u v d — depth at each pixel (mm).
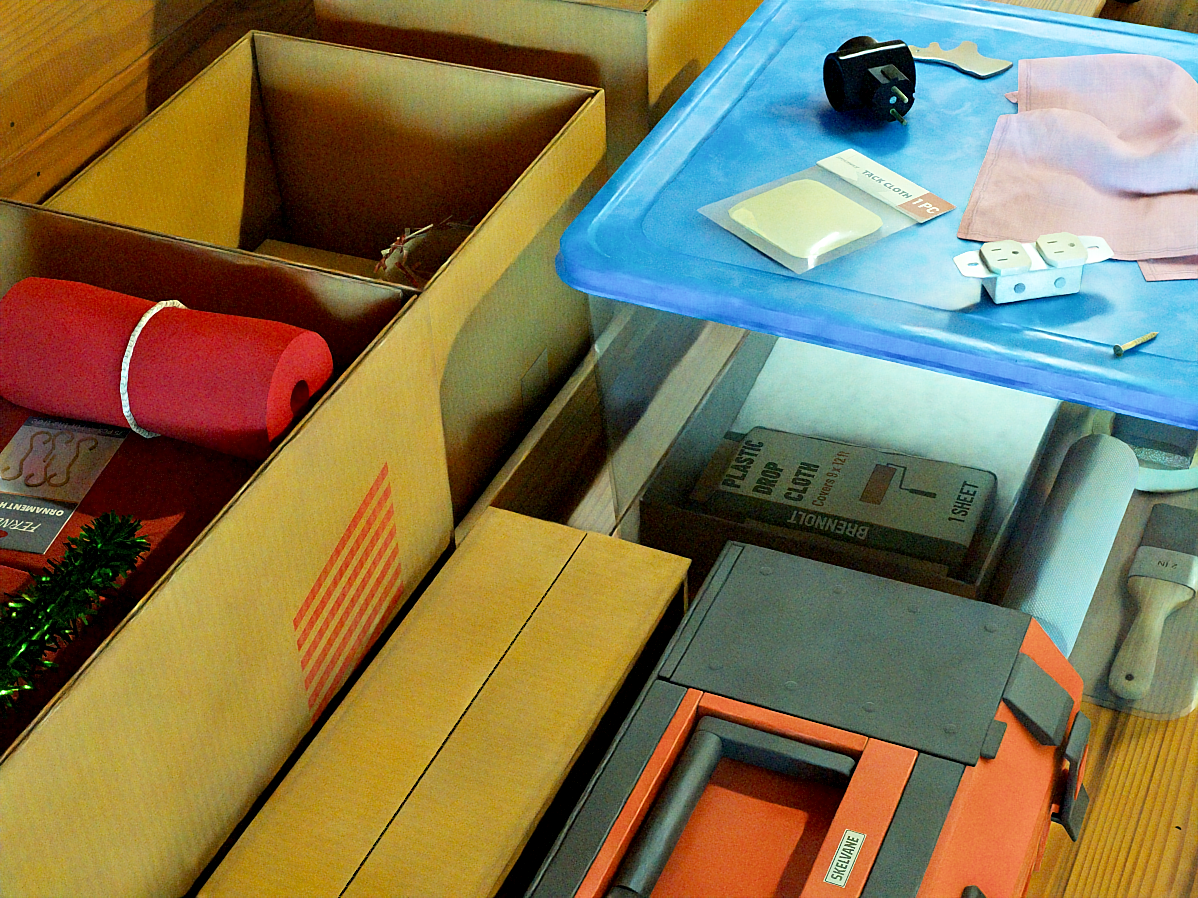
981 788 1142
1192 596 1525
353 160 1734
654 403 1770
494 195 1695
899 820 1115
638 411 1762
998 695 1188
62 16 1653
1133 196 1428
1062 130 1465
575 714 1208
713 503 1587
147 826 1077
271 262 1284
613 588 1294
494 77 1628
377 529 1260
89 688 996
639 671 1278
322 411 1158
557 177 1547
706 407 1660
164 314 1201
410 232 1769
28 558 1157
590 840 1113
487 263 1461
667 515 1557
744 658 1221
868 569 1500
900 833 1108
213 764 1131
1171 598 1517
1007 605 1468
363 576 1256
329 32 1794
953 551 1524
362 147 1722
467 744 1192
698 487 1630
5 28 1592
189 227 1668
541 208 1531
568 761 1179
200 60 1849
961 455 1662
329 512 1194
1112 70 1524
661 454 1712
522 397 1579
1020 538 1608
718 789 1172
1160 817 1374
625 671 1237
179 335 1183
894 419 1699
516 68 1732
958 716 1176
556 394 1648
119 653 1014
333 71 1690
